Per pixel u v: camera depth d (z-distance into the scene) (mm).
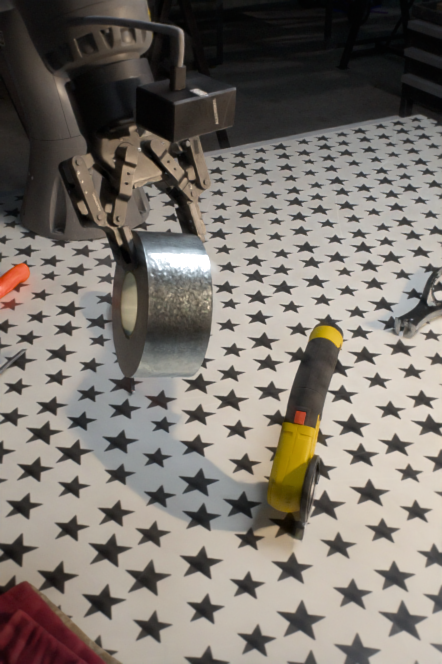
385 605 828
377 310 1292
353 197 1645
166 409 1086
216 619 813
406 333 1223
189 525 916
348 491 961
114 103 693
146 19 702
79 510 935
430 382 1137
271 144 1886
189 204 760
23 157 3719
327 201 1629
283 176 1733
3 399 1103
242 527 914
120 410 1084
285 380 1140
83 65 695
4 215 1572
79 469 991
